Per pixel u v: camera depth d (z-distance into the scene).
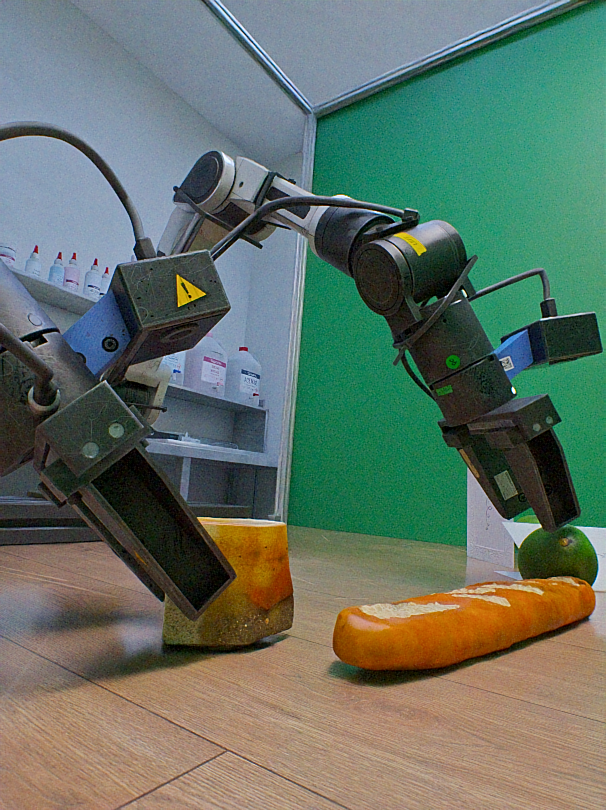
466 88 0.920
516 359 0.387
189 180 0.535
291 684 0.192
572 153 0.790
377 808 0.119
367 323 0.958
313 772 0.133
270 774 0.130
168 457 1.784
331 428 0.965
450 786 0.130
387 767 0.138
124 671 0.193
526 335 0.389
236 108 2.448
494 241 0.840
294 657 0.223
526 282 0.798
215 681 0.190
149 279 0.224
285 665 0.212
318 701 0.178
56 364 0.206
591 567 0.361
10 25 1.735
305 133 1.113
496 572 0.527
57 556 0.437
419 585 0.422
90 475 0.174
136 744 0.140
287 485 0.992
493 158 0.866
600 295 0.733
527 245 0.807
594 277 0.742
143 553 0.184
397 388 0.898
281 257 2.683
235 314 2.676
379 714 0.171
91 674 0.187
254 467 2.220
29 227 1.778
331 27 1.974
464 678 0.210
